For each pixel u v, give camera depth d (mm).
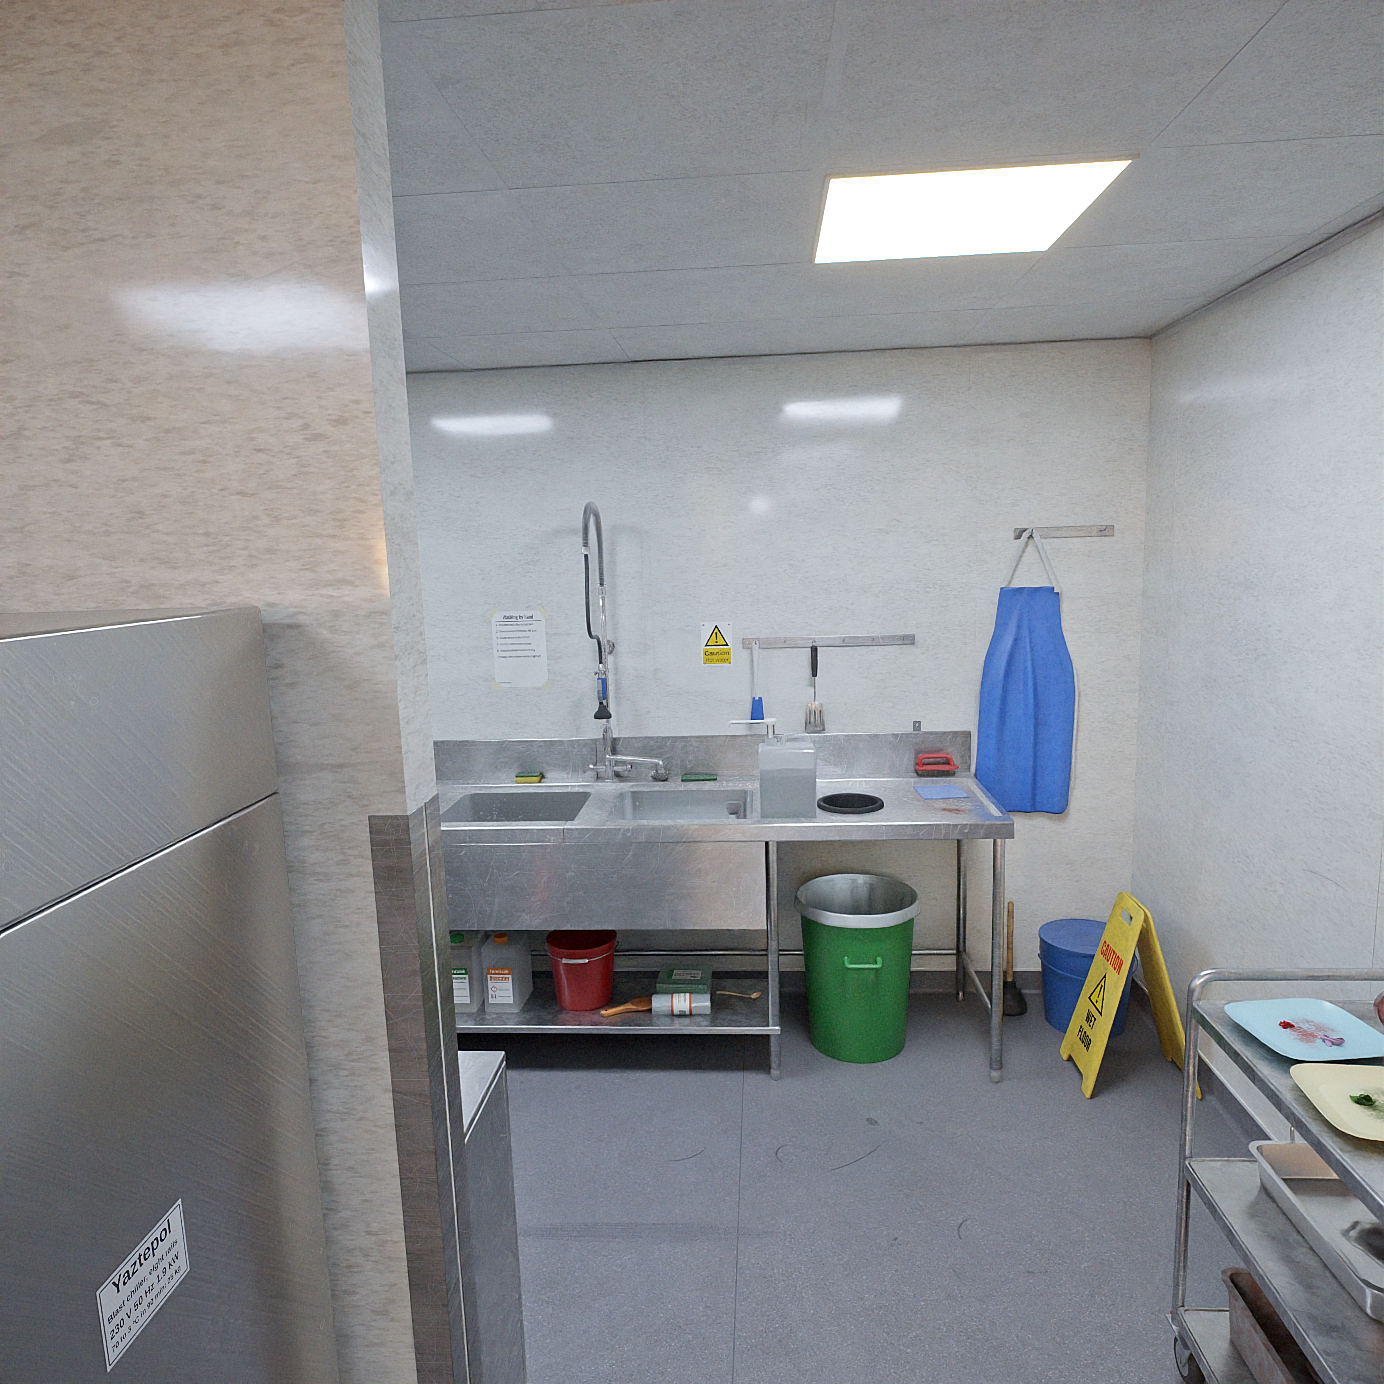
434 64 1377
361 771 1083
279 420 1029
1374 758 2242
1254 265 2561
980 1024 3620
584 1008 3408
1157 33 1359
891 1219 2593
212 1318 898
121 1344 772
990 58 1414
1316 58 1446
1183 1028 3316
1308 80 1516
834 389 3563
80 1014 735
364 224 1003
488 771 3867
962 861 3709
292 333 1014
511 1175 1817
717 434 3619
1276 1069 1664
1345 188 2005
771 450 3614
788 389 3575
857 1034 3351
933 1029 3595
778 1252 2486
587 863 3186
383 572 1046
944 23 1314
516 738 3860
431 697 3859
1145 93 1543
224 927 932
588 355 3448
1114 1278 2360
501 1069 1770
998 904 3131
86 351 1033
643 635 3758
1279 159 1836
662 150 1701
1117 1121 2992
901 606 3668
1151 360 3465
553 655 3796
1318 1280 1638
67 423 1046
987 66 1438
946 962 3873
